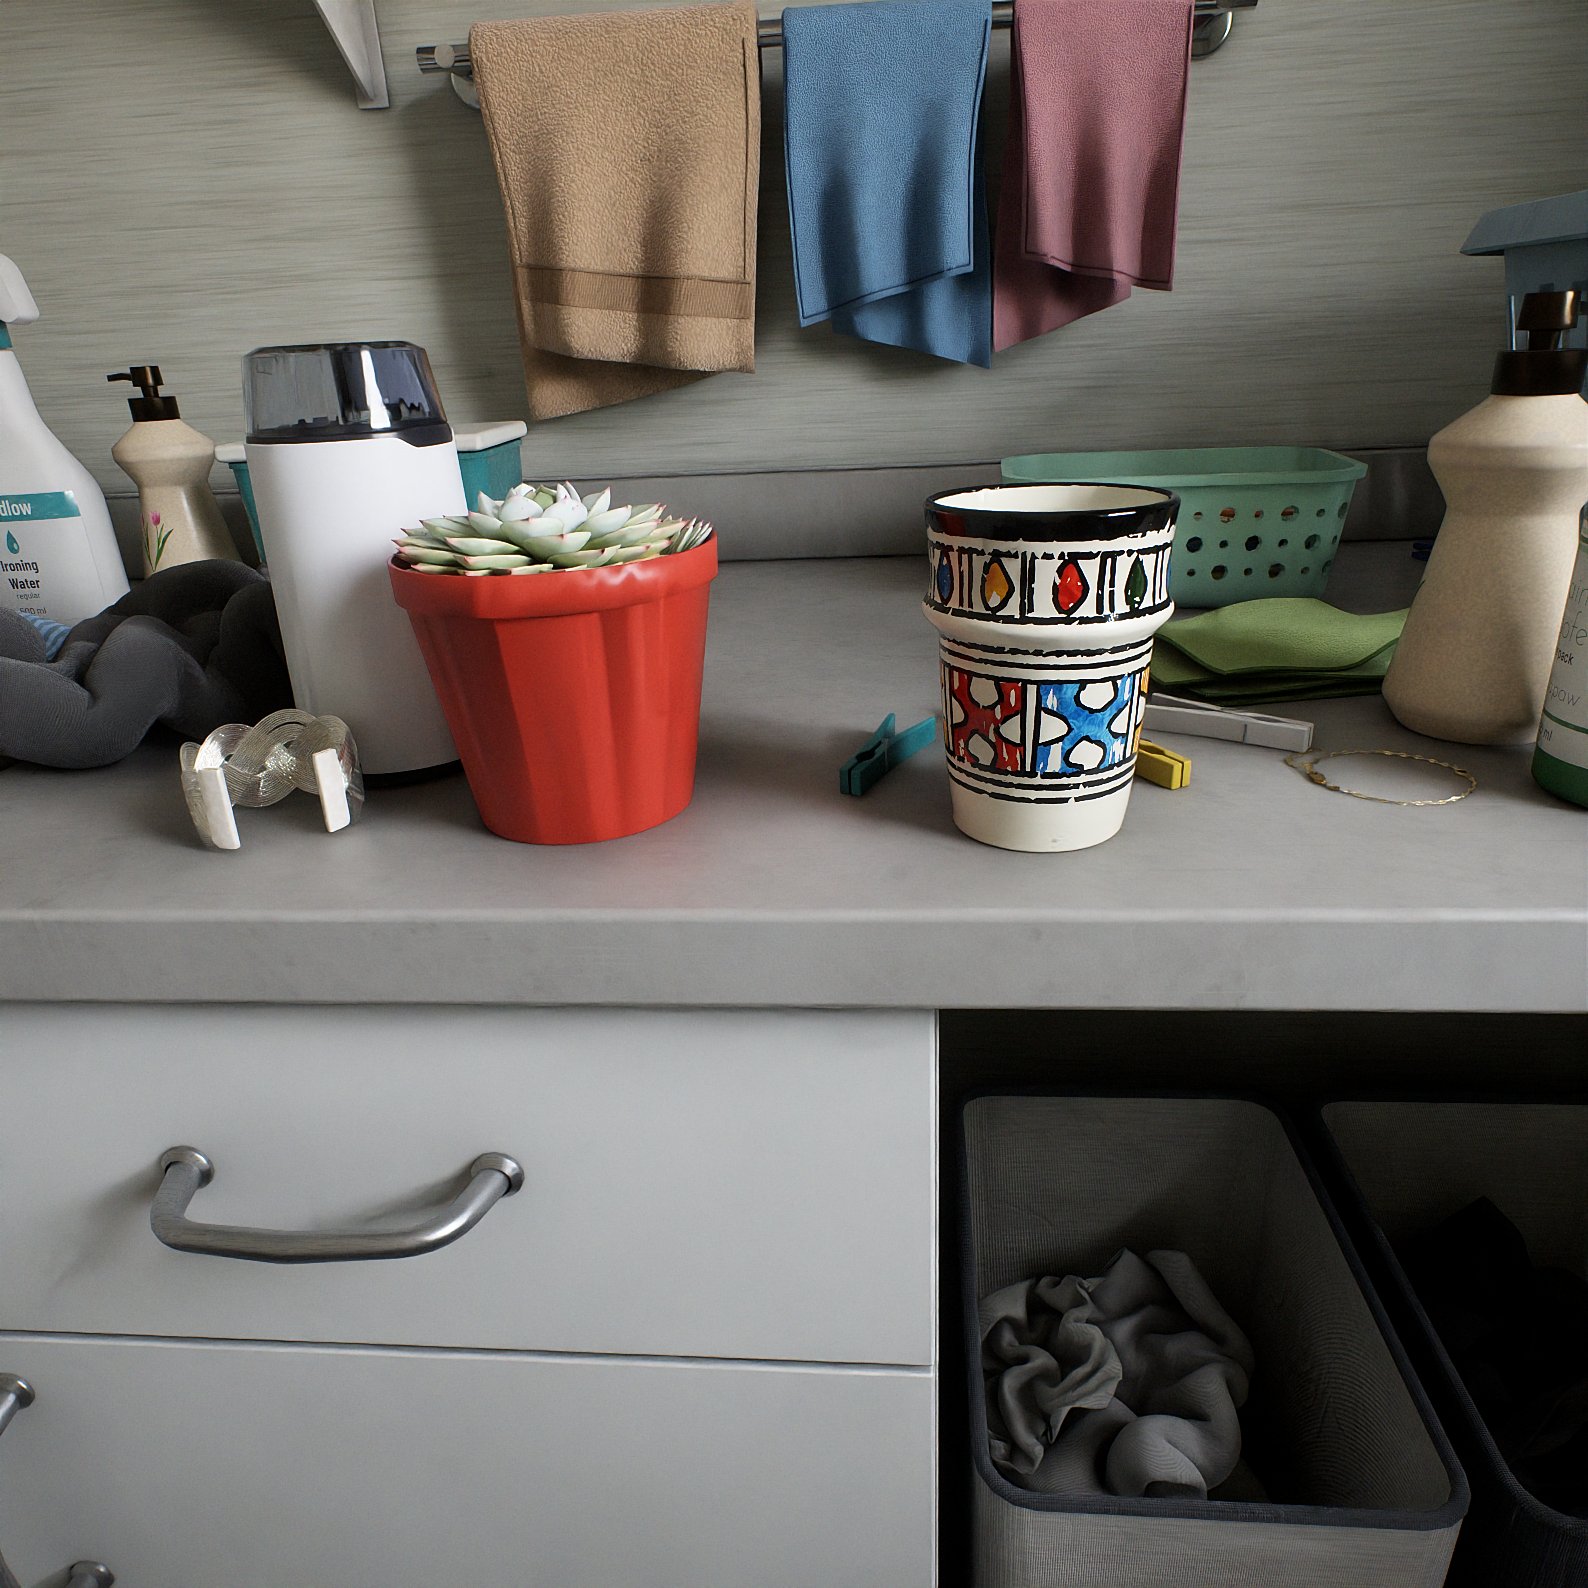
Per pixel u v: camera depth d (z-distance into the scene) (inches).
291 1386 19.48
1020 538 13.68
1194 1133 36.27
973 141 29.39
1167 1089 35.84
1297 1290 33.07
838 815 17.18
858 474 35.73
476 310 35.42
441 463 18.26
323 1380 19.35
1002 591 14.08
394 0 32.36
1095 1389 30.08
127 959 15.54
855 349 34.90
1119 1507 23.35
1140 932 14.03
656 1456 19.36
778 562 36.69
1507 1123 35.11
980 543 13.99
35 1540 21.81
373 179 34.22
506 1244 17.76
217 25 33.00
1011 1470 31.41
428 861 16.33
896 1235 17.01
